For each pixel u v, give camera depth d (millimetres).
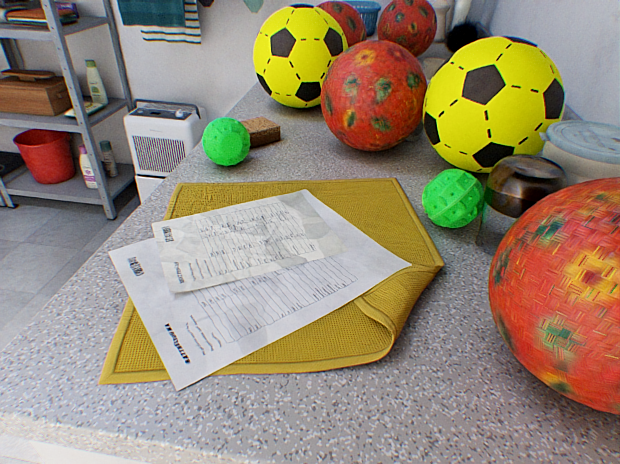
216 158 644
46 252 1908
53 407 328
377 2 1742
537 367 304
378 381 354
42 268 1817
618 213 267
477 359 376
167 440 309
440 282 459
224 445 307
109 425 317
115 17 1953
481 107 557
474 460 302
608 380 263
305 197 598
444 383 354
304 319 408
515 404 340
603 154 443
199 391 342
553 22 979
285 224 539
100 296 428
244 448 305
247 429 317
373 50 627
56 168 2137
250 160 696
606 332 254
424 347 385
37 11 1739
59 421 319
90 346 377
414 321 411
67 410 326
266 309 417
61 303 419
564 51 903
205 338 385
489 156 592
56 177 2162
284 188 618
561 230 283
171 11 1626
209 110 2143
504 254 324
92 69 1981
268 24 801
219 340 384
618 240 257
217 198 591
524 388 352
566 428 324
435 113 609
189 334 389
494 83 547
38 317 403
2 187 2125
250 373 356
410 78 625
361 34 1050
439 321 412
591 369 267
